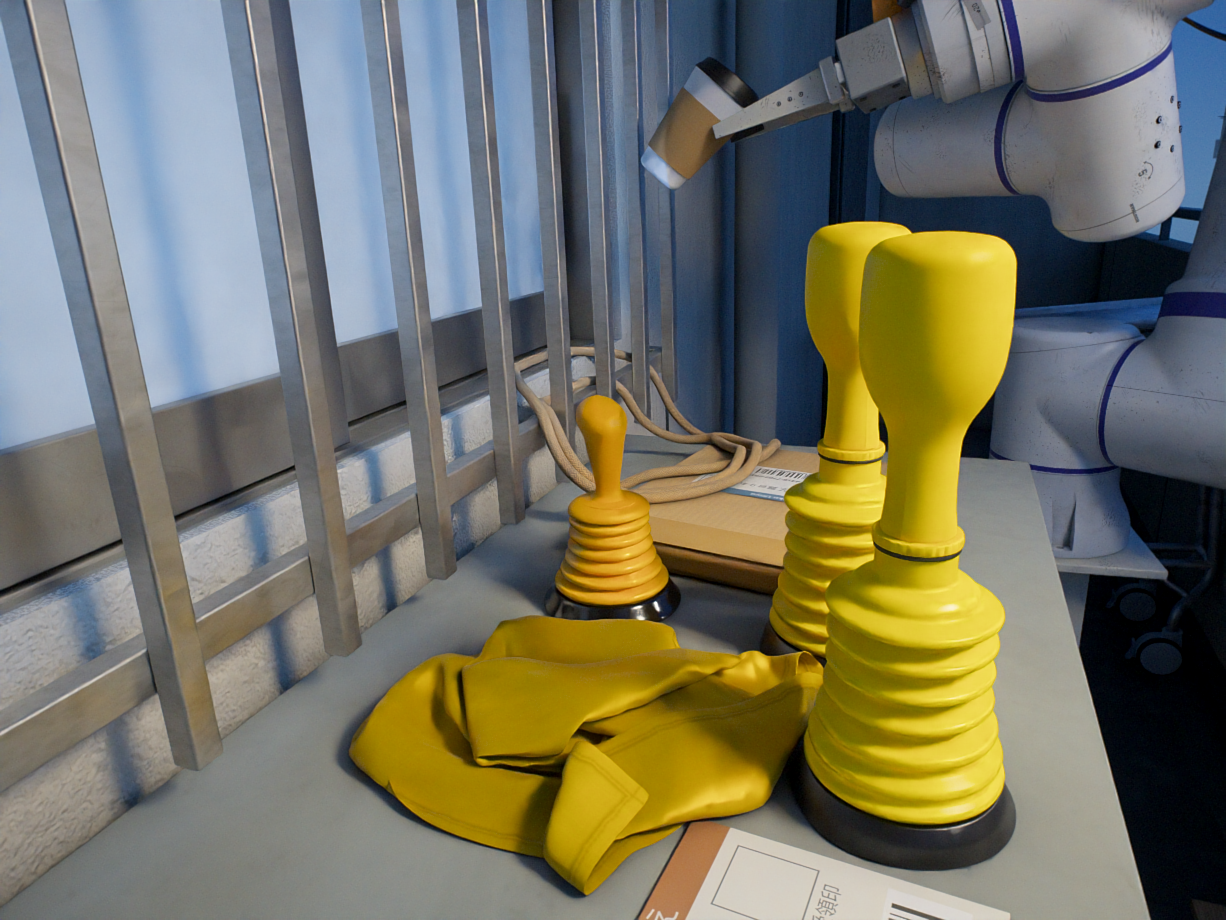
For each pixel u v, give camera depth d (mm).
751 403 1423
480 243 595
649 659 456
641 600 551
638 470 865
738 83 709
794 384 2244
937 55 631
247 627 421
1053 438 1039
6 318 378
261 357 521
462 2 548
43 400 396
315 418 433
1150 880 1586
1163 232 3143
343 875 355
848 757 361
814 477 484
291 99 514
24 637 363
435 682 468
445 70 749
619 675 437
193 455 467
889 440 340
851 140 2736
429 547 560
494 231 589
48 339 396
